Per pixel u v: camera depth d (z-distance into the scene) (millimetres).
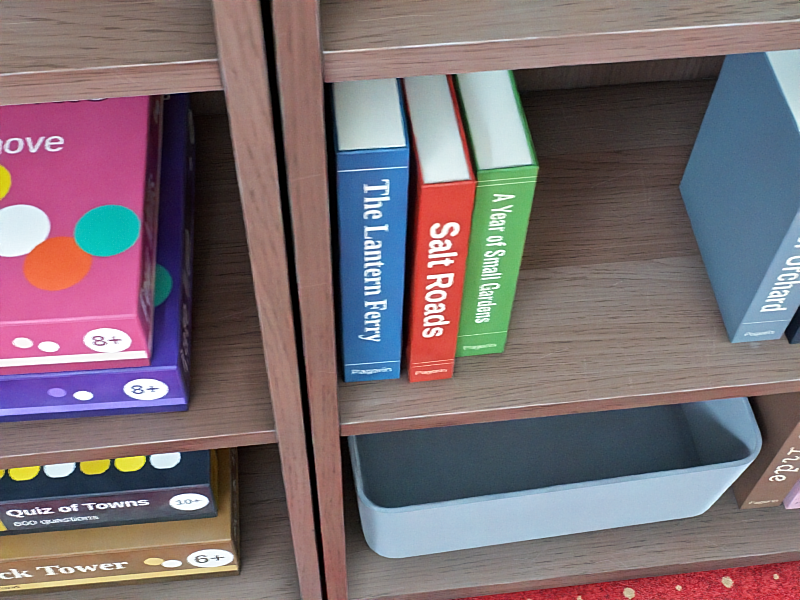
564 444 1089
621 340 773
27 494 880
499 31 467
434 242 620
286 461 753
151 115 732
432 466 1073
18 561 926
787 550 1036
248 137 486
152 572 977
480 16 472
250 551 1025
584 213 838
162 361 685
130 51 456
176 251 734
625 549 1033
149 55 455
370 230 611
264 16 550
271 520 1043
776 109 670
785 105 657
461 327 729
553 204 842
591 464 1077
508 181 610
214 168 856
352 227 607
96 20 466
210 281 794
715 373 759
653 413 1111
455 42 463
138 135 712
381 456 1078
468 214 603
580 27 470
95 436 722
